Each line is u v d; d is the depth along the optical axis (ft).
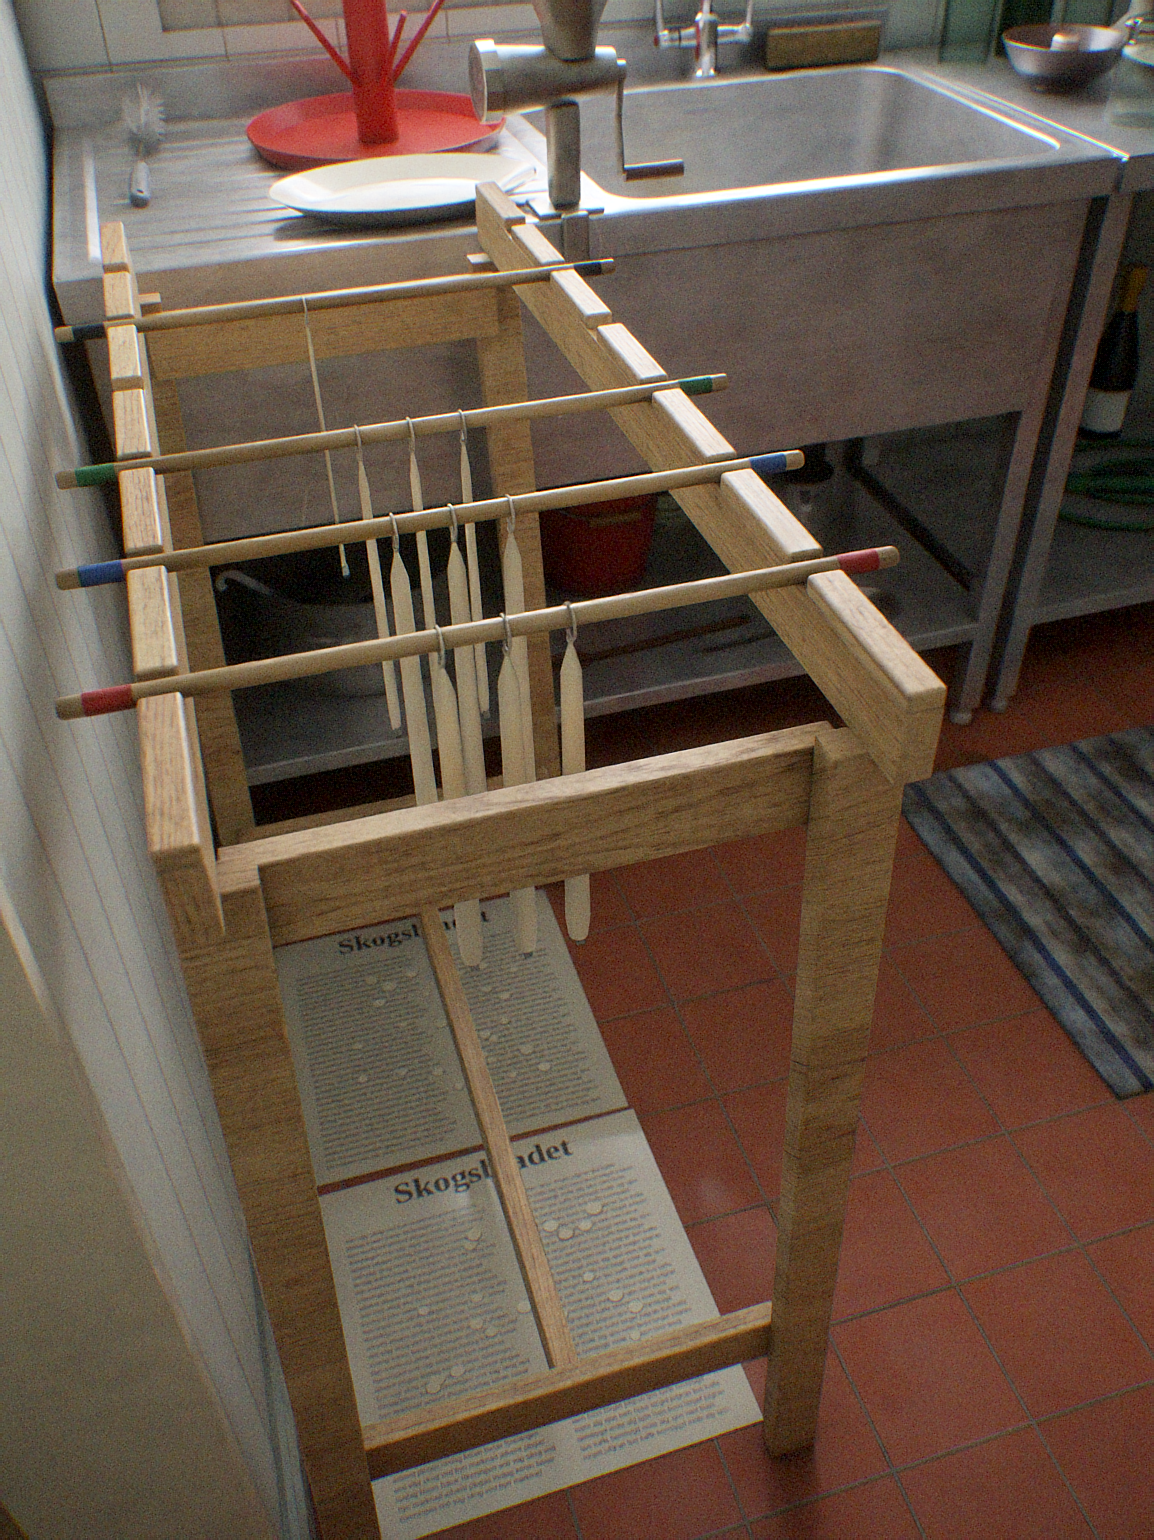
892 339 5.394
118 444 2.871
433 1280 4.640
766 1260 4.677
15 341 3.368
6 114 4.308
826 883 2.493
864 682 2.257
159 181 5.223
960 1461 4.140
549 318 3.747
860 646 2.244
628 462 5.383
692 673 6.325
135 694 2.168
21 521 2.855
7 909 1.738
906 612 6.696
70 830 2.651
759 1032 5.462
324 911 2.270
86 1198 2.091
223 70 5.847
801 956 2.713
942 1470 4.120
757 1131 5.091
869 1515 4.024
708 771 2.336
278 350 4.210
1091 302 5.670
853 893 2.535
